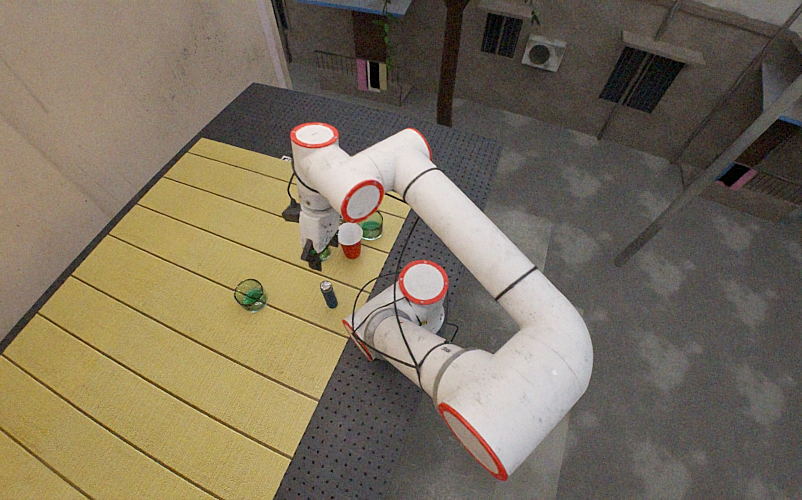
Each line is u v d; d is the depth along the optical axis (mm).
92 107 1092
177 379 853
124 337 908
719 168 3642
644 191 6688
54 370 849
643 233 4980
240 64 1686
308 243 683
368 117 1434
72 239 1109
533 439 358
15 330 908
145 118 1303
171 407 815
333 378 872
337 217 725
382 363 896
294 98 1509
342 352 909
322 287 874
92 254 1053
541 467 4005
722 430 4281
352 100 8057
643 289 5476
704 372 4724
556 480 3923
